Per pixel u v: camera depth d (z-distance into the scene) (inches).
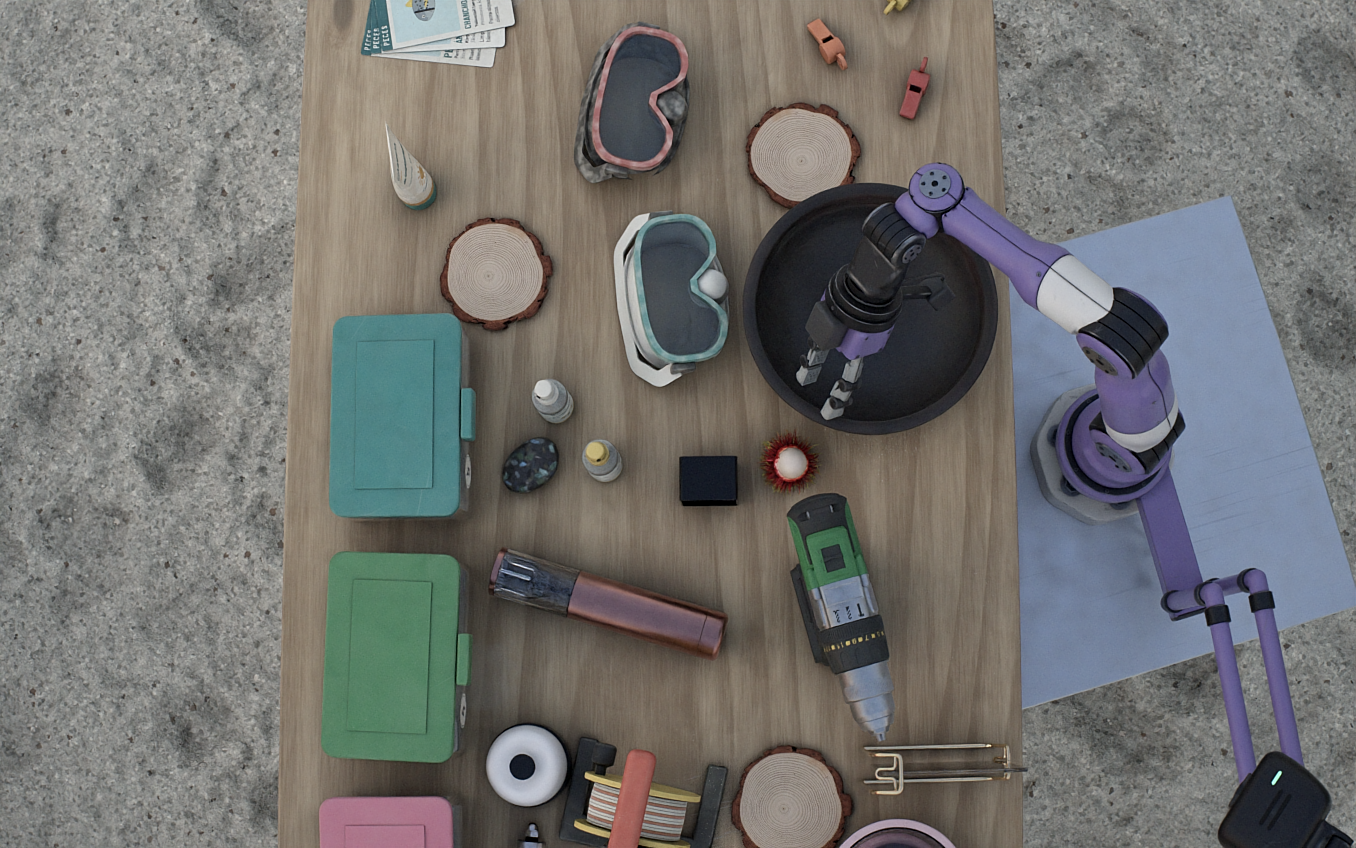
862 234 69.59
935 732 66.96
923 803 66.45
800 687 67.80
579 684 68.61
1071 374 73.95
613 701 68.36
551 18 74.34
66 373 103.76
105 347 103.86
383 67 74.60
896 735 67.08
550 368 71.28
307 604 70.23
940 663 67.49
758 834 66.53
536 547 69.86
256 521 100.86
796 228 68.61
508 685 68.85
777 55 73.10
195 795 97.93
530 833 66.76
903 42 72.72
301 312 72.72
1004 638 67.44
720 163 72.37
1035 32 102.54
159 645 99.89
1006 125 101.55
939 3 72.93
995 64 72.19
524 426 70.90
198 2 107.89
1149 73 101.40
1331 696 93.20
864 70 72.62
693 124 72.81
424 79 74.31
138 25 107.97
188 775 98.20
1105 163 100.55
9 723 99.74
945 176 58.95
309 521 70.91
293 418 71.84
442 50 74.47
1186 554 68.57
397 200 73.32
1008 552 68.11
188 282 104.19
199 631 99.85
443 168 73.42
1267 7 101.57
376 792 68.44
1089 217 100.00
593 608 67.28
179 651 99.72
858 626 59.41
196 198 105.23
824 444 69.65
